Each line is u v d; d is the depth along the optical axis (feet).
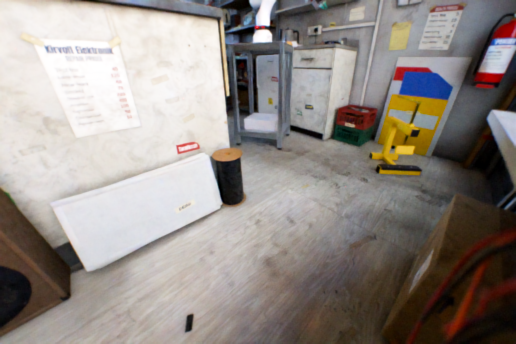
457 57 4.344
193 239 2.793
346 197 3.681
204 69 2.731
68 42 1.691
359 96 6.452
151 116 2.454
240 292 2.115
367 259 2.465
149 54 2.195
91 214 2.127
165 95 2.486
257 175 4.451
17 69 1.531
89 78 1.890
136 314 1.882
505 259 1.176
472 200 1.746
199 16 2.424
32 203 1.886
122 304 1.962
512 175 0.719
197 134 3.022
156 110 2.472
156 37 2.182
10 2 1.386
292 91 6.581
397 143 5.809
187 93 2.684
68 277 2.155
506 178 3.369
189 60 2.541
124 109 2.207
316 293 2.096
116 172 2.378
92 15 1.743
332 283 2.194
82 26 1.722
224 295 2.083
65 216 1.965
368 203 3.505
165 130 2.646
